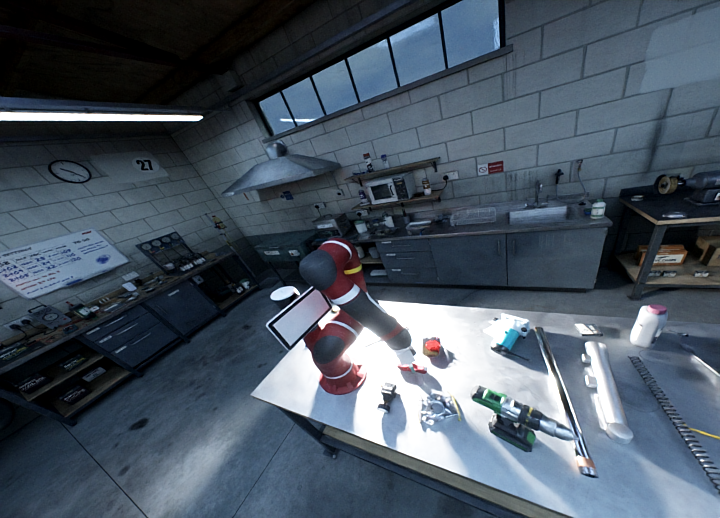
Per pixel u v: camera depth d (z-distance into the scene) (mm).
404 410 858
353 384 997
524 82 1798
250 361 2386
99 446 1895
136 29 1914
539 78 1757
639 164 1855
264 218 3861
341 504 1226
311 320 864
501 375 891
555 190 2164
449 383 911
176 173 3502
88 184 2745
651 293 1976
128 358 2488
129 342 2500
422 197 2378
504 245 2087
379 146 2483
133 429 1967
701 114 1591
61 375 2187
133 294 2724
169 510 1383
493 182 2308
